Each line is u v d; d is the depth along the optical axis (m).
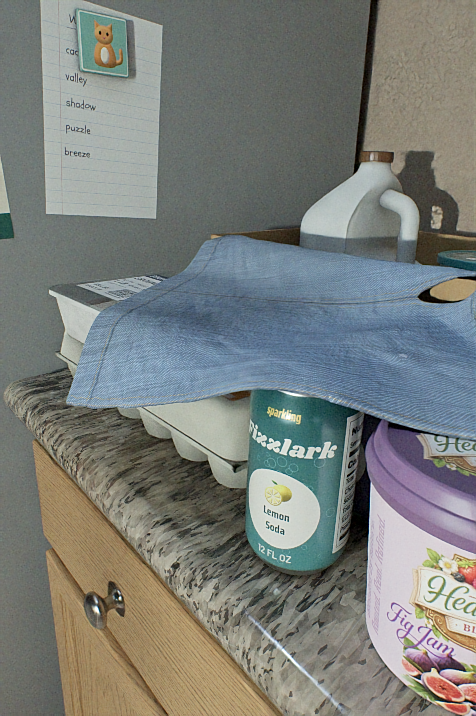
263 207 0.770
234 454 0.362
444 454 0.230
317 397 0.268
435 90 0.781
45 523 0.589
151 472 0.409
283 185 0.783
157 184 0.649
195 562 0.319
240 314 0.406
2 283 0.564
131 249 0.652
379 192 0.658
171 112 0.634
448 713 0.233
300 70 0.742
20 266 0.572
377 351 0.318
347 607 0.288
